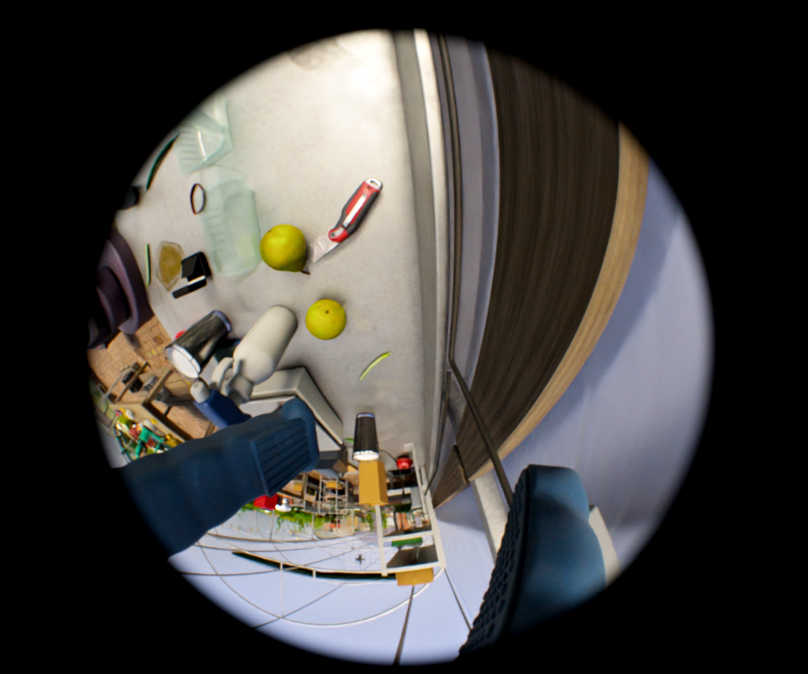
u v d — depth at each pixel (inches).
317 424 15.53
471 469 12.57
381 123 5.82
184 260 7.16
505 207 4.69
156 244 5.73
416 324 14.60
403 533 41.44
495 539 9.18
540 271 4.18
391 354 16.23
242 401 7.26
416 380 18.95
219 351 11.73
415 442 29.78
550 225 3.29
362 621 34.62
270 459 2.44
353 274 11.42
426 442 27.91
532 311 4.92
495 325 7.34
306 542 183.93
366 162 7.25
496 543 8.90
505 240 5.31
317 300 12.12
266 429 2.68
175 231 6.05
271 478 2.36
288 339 11.23
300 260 8.88
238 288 10.24
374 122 5.74
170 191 4.16
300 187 7.46
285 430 2.91
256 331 9.04
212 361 13.59
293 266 8.87
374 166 7.46
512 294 5.76
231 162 5.11
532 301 4.82
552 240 3.41
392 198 8.78
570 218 2.64
